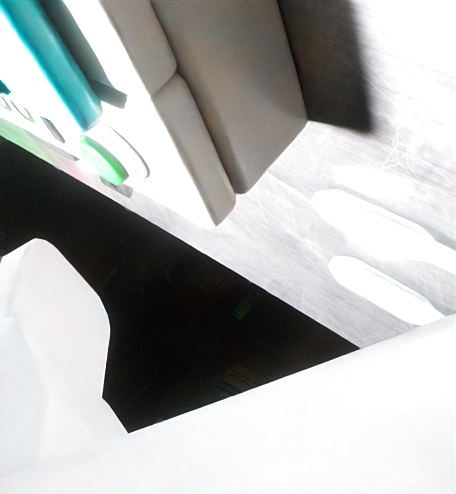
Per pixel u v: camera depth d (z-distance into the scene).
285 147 0.199
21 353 0.064
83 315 0.088
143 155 0.180
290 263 0.323
